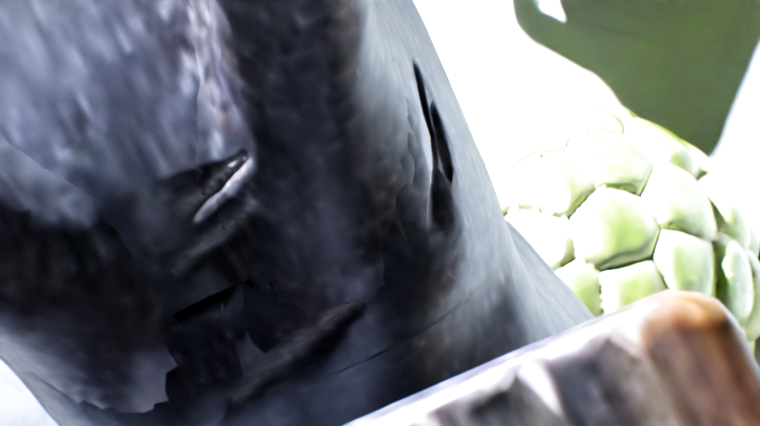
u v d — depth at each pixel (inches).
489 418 3.03
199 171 4.41
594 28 15.69
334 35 4.03
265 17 3.97
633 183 13.09
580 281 12.79
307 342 4.55
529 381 3.04
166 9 4.37
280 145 4.22
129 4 4.41
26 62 4.47
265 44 4.02
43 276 4.39
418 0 16.75
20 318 4.42
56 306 4.42
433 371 4.72
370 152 4.29
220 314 4.54
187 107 4.39
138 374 4.56
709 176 13.67
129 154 4.45
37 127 4.46
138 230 4.47
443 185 4.59
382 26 4.37
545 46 16.00
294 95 4.11
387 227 4.43
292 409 4.66
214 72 4.29
